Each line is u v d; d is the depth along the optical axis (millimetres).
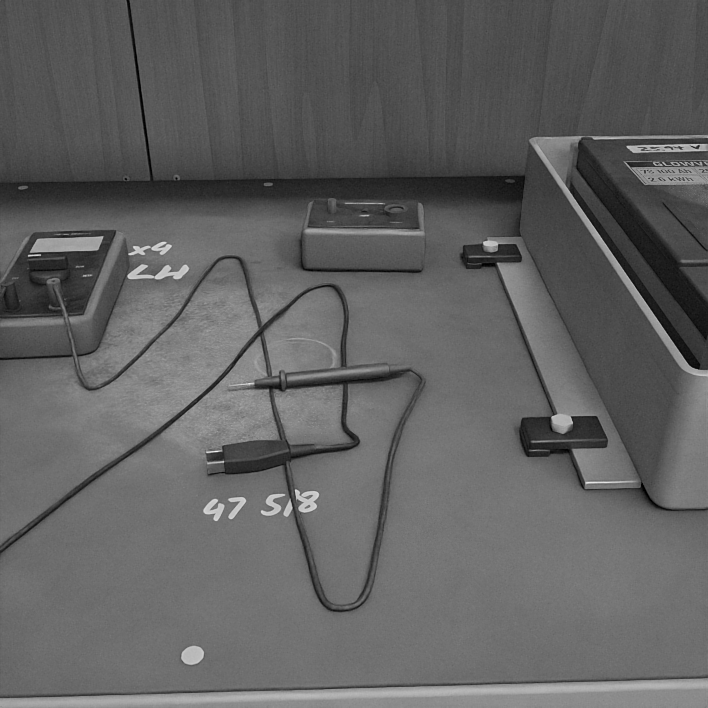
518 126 1054
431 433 615
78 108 1026
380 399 652
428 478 572
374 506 548
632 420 576
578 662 444
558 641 456
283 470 579
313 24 984
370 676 437
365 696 432
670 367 509
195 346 720
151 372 685
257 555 511
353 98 1030
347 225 822
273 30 986
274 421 628
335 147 1061
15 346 694
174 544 519
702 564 504
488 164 1078
